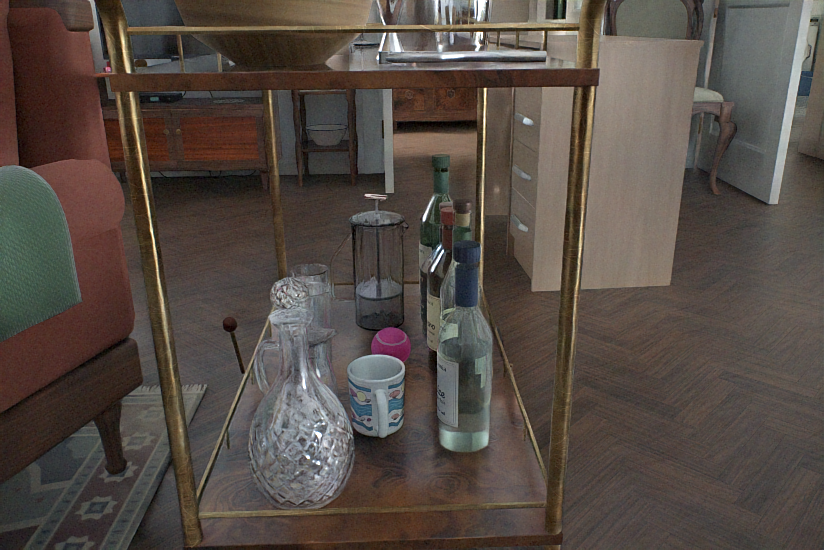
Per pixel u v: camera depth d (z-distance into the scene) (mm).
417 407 1049
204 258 2563
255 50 652
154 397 1604
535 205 2135
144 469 1345
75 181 1085
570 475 1326
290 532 795
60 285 1040
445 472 898
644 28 3595
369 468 907
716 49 3753
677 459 1371
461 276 864
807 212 3099
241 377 1702
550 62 696
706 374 1697
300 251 2632
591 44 604
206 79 602
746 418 1510
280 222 1392
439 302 1097
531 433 915
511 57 699
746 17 3418
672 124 2081
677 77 2033
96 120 1151
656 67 2017
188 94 3794
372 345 1156
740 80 3487
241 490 867
